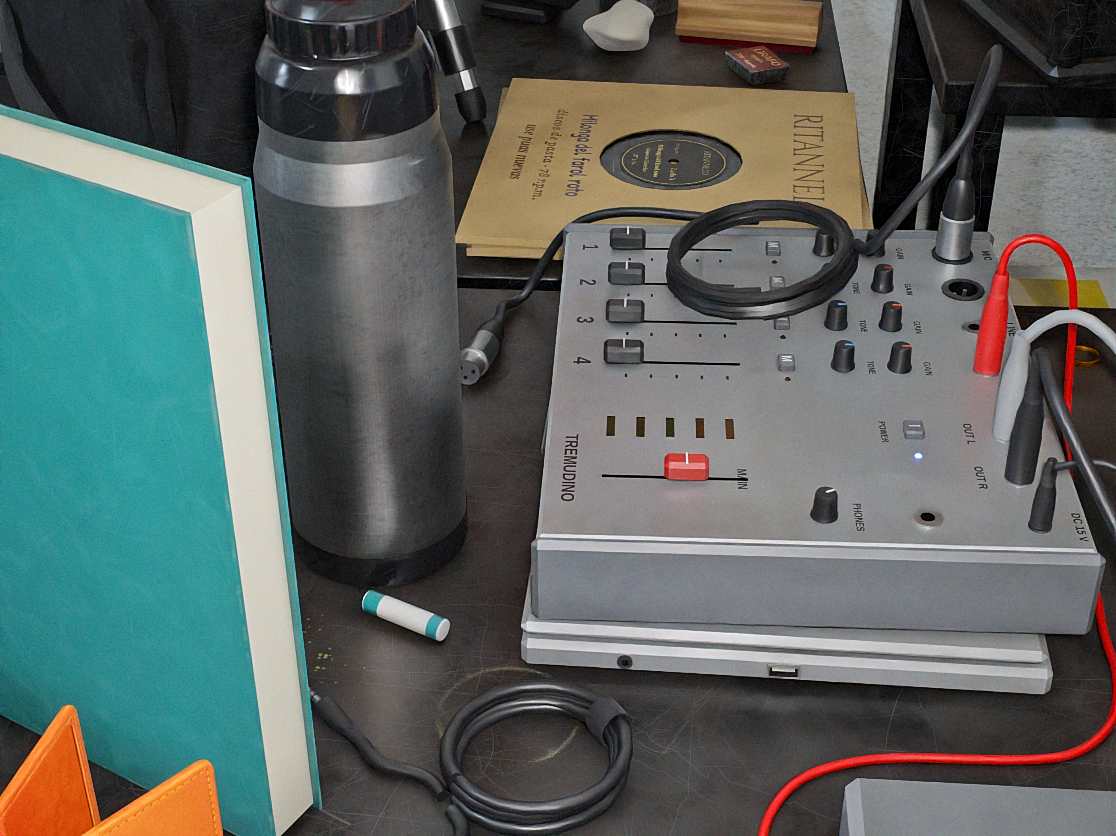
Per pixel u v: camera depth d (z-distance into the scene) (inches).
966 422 31.81
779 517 29.38
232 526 23.21
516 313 40.85
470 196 44.60
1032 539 28.86
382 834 27.20
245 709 25.19
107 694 27.13
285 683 25.77
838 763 28.28
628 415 32.02
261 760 25.64
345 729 28.81
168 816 21.36
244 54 39.16
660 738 28.98
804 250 37.43
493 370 38.73
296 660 25.85
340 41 26.69
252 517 23.76
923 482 30.23
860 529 29.10
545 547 28.71
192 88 39.43
